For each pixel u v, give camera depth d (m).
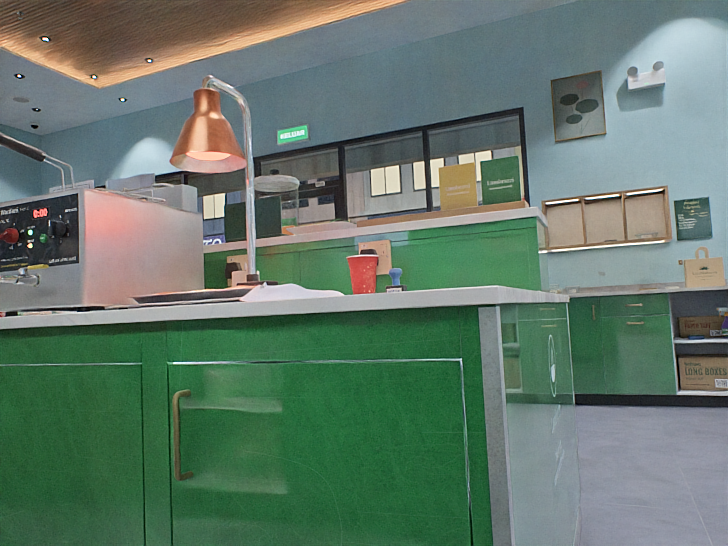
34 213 1.235
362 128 5.734
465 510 0.781
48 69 5.755
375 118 5.680
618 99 4.772
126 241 1.282
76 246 1.181
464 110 5.310
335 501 0.862
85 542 1.068
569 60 4.947
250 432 0.929
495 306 0.777
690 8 4.584
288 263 1.586
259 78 6.220
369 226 1.480
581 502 2.221
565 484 1.517
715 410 3.878
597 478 2.513
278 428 0.908
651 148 4.654
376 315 0.848
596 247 4.719
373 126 5.685
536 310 1.205
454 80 5.363
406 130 5.560
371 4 4.967
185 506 0.977
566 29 4.969
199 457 0.969
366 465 0.844
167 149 6.774
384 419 0.835
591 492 2.332
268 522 0.908
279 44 5.468
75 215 1.186
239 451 0.937
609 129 4.790
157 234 1.373
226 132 1.242
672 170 4.585
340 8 5.021
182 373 0.992
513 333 0.902
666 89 4.628
